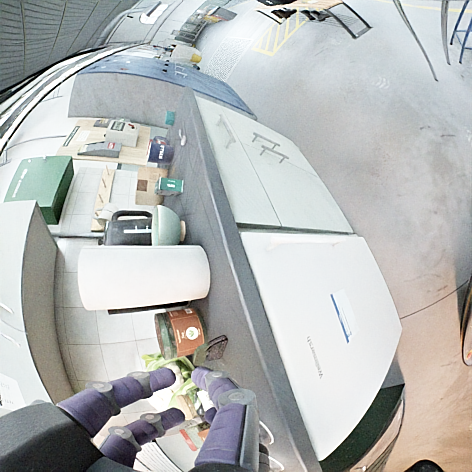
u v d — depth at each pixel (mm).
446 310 439
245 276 268
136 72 844
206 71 3019
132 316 592
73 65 731
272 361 212
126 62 910
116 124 902
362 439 269
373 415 417
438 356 387
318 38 875
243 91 1800
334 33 726
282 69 1276
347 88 831
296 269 368
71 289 486
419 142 554
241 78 1846
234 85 1980
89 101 801
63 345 351
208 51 3205
